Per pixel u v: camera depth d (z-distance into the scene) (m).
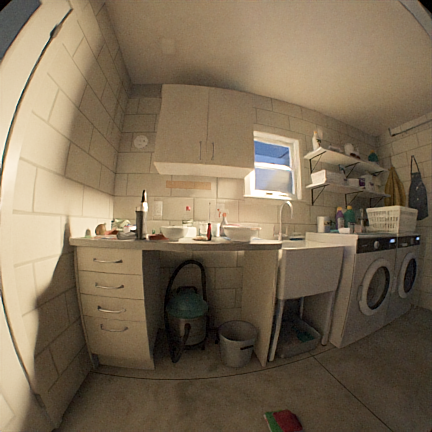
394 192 1.663
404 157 1.504
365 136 1.904
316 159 1.683
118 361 0.869
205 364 1.005
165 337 1.297
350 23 0.587
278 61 1.125
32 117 0.418
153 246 0.830
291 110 1.682
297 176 1.687
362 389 0.579
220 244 0.883
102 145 1.077
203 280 1.387
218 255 1.522
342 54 0.874
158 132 1.151
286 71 1.225
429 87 0.730
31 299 0.459
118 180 1.389
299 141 1.669
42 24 0.263
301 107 1.708
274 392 0.730
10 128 0.331
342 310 1.057
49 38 0.332
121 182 1.393
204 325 1.205
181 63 1.206
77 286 0.789
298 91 1.466
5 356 0.262
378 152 1.918
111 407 0.547
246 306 1.405
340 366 0.825
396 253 1.122
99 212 1.135
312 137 1.718
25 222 0.465
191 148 1.189
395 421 0.296
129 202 1.405
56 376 0.470
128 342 0.829
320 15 0.613
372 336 1.035
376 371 0.667
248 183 1.563
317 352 1.029
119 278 0.834
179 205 1.474
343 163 1.668
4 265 0.344
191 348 1.101
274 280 0.973
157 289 1.278
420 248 1.323
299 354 1.046
